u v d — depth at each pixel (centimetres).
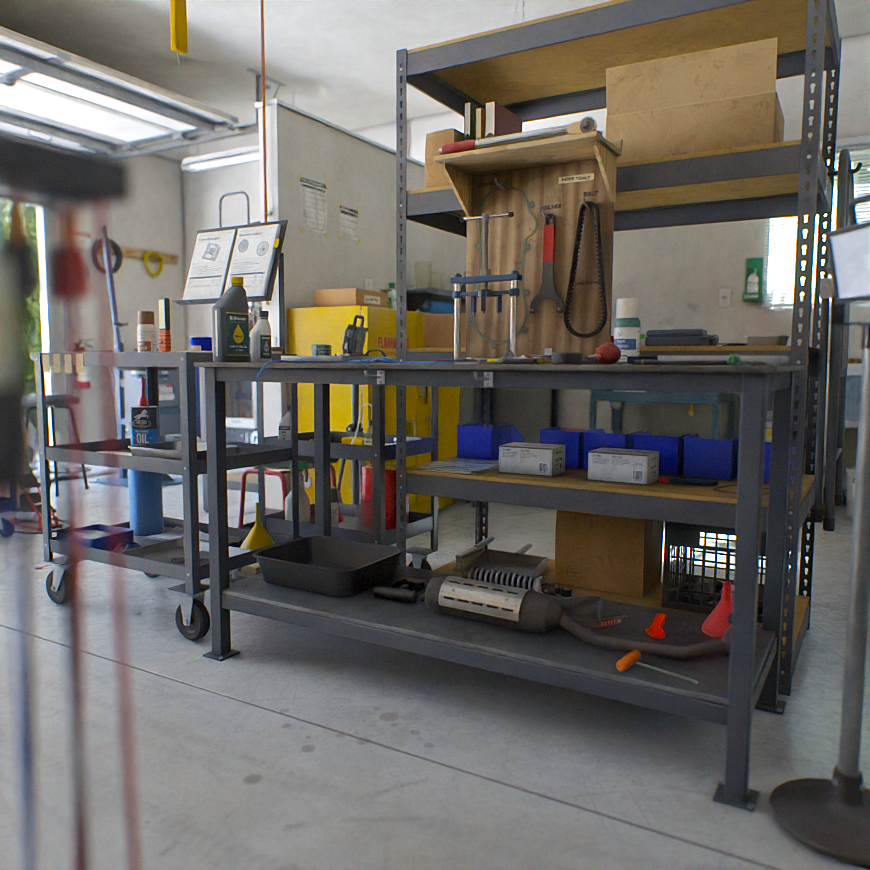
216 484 213.7
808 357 193.1
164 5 405.5
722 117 197.6
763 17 211.4
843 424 226.8
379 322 365.2
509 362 166.5
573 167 204.5
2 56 385.6
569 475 239.5
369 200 436.2
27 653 50.4
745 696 145.4
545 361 163.7
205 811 144.1
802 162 184.4
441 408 420.9
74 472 52.1
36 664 213.4
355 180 424.0
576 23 209.8
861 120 441.4
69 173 45.8
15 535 370.7
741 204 247.9
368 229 436.9
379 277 448.9
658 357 179.4
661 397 455.4
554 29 213.1
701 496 203.4
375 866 128.7
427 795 149.9
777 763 162.6
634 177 205.2
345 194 416.9
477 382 169.7
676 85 201.6
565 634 183.2
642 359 178.4
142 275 693.3
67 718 181.3
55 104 472.1
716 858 131.2
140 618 252.0
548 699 193.0
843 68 443.8
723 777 157.0
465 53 227.5
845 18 416.4
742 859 131.5
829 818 137.2
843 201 186.3
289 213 379.3
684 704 152.0
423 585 217.3
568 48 232.9
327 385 253.5
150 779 155.0
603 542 250.3
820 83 181.1
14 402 36.7
